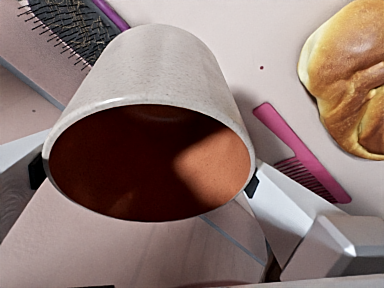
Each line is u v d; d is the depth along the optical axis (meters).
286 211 0.067
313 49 0.156
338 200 0.296
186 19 0.190
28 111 0.205
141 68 0.063
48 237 0.179
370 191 0.273
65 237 0.188
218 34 0.191
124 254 0.219
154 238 0.251
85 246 0.197
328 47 0.147
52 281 0.171
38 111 0.211
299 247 0.059
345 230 0.051
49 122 0.215
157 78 0.058
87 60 0.235
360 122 0.171
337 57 0.144
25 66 0.206
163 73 0.061
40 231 0.177
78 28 0.211
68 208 0.198
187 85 0.059
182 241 0.280
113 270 0.206
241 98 0.231
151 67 0.064
